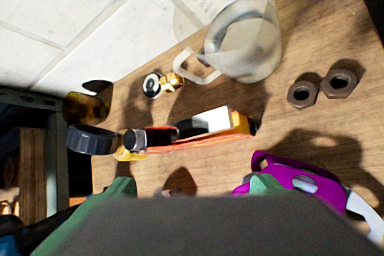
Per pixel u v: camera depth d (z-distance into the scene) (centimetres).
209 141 27.2
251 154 29.2
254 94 29.8
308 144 25.2
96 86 52.1
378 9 40.2
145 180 41.2
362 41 23.1
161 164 39.1
